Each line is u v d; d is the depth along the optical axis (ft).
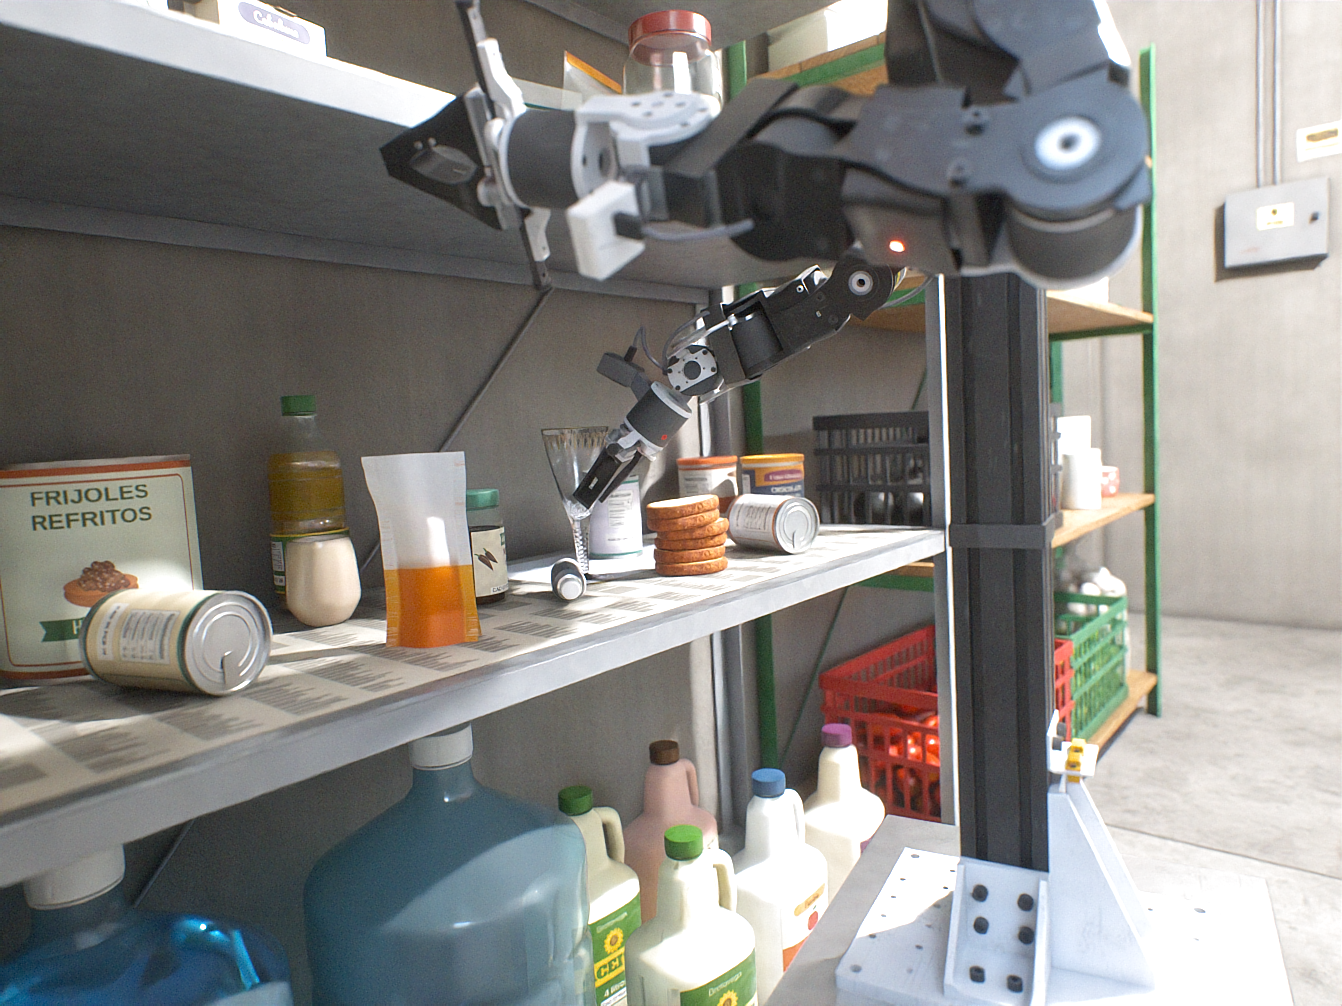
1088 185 1.158
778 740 5.833
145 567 2.353
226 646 2.077
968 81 1.430
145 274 2.888
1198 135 10.879
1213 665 9.364
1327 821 5.844
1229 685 8.691
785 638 5.887
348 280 3.440
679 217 1.543
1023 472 1.964
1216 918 2.159
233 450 3.110
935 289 4.268
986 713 2.026
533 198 1.710
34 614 2.242
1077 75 1.221
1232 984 1.963
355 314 3.464
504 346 4.036
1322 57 10.035
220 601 2.064
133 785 1.546
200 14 2.541
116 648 2.049
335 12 3.388
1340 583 10.400
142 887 2.899
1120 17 11.300
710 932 3.242
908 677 6.454
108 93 1.893
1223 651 9.856
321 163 2.442
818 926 2.276
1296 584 10.679
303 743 1.784
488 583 2.934
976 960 2.016
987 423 1.963
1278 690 8.465
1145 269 7.720
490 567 2.938
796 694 6.000
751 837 3.747
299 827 3.309
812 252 1.458
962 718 2.054
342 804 3.443
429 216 3.088
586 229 1.409
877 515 5.239
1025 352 1.910
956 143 1.250
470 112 1.686
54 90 1.862
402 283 3.624
